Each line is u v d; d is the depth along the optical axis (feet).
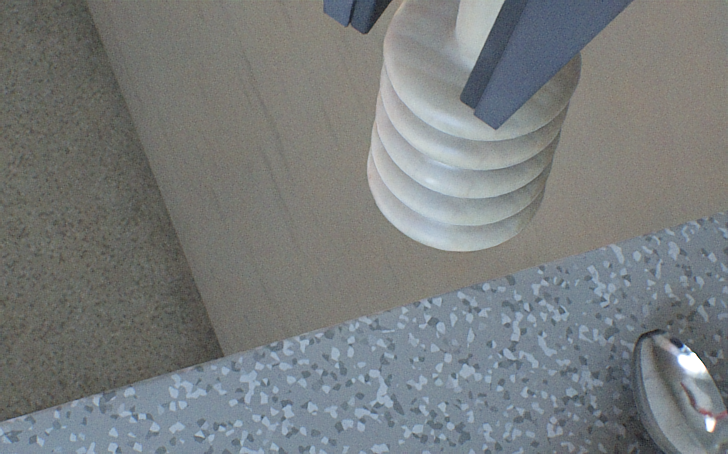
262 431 1.746
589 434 1.857
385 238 4.069
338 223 4.255
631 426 1.876
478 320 1.867
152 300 5.049
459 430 1.813
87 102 5.220
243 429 1.741
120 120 5.231
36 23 5.266
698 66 2.985
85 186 5.117
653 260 1.964
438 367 1.832
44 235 5.022
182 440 1.717
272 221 4.572
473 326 1.863
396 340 1.829
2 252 4.964
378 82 3.932
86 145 5.167
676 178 3.104
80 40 5.290
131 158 5.196
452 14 0.643
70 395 4.870
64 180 5.104
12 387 4.828
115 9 5.162
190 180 4.974
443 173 0.657
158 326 5.025
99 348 4.947
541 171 0.666
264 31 4.360
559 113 0.653
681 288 1.961
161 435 1.712
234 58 4.543
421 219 0.688
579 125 3.316
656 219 3.180
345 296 4.312
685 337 1.939
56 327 4.931
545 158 0.666
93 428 1.694
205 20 4.642
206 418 1.733
